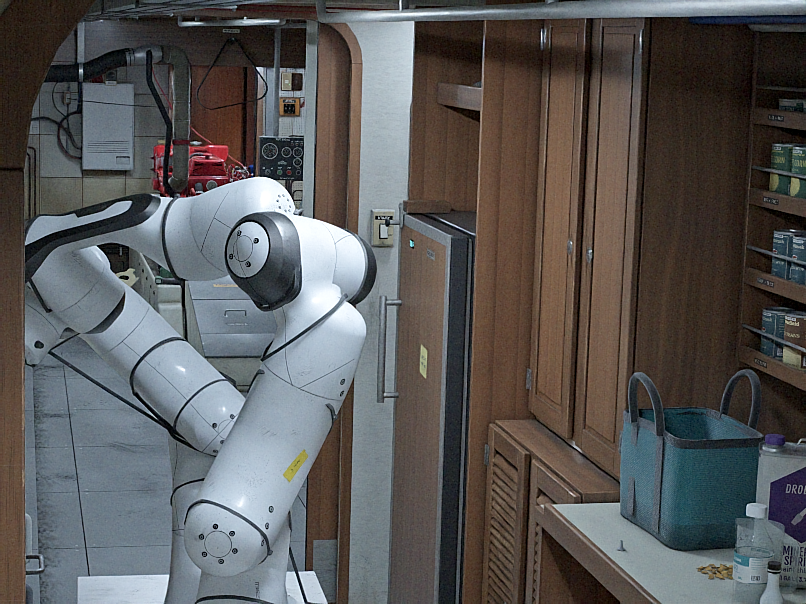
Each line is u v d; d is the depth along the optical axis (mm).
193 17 9425
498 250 4229
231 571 2048
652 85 3506
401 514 4765
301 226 2089
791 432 3692
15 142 935
